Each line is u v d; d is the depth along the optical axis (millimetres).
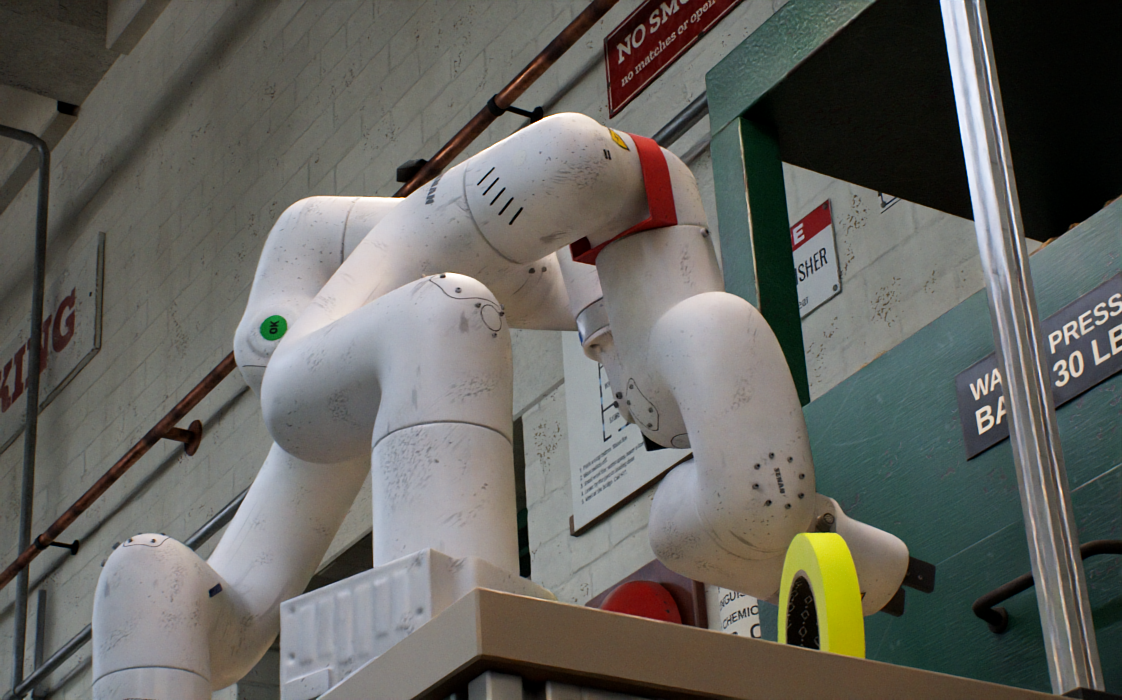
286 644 1269
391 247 1548
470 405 1332
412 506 1302
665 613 3178
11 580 5592
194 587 1662
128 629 1634
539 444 3662
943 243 2937
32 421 5518
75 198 5801
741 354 1495
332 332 1401
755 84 2329
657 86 3594
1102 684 1285
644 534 3360
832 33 2237
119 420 5222
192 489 4790
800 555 1320
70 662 5153
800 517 1475
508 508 1322
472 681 1062
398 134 4331
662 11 3622
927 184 2473
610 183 1519
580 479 3508
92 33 5671
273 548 1787
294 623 1271
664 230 1564
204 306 4947
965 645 1863
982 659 1843
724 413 1479
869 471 2045
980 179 1440
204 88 5219
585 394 3548
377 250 1544
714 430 1476
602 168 1514
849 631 1257
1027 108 2359
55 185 5954
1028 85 2324
